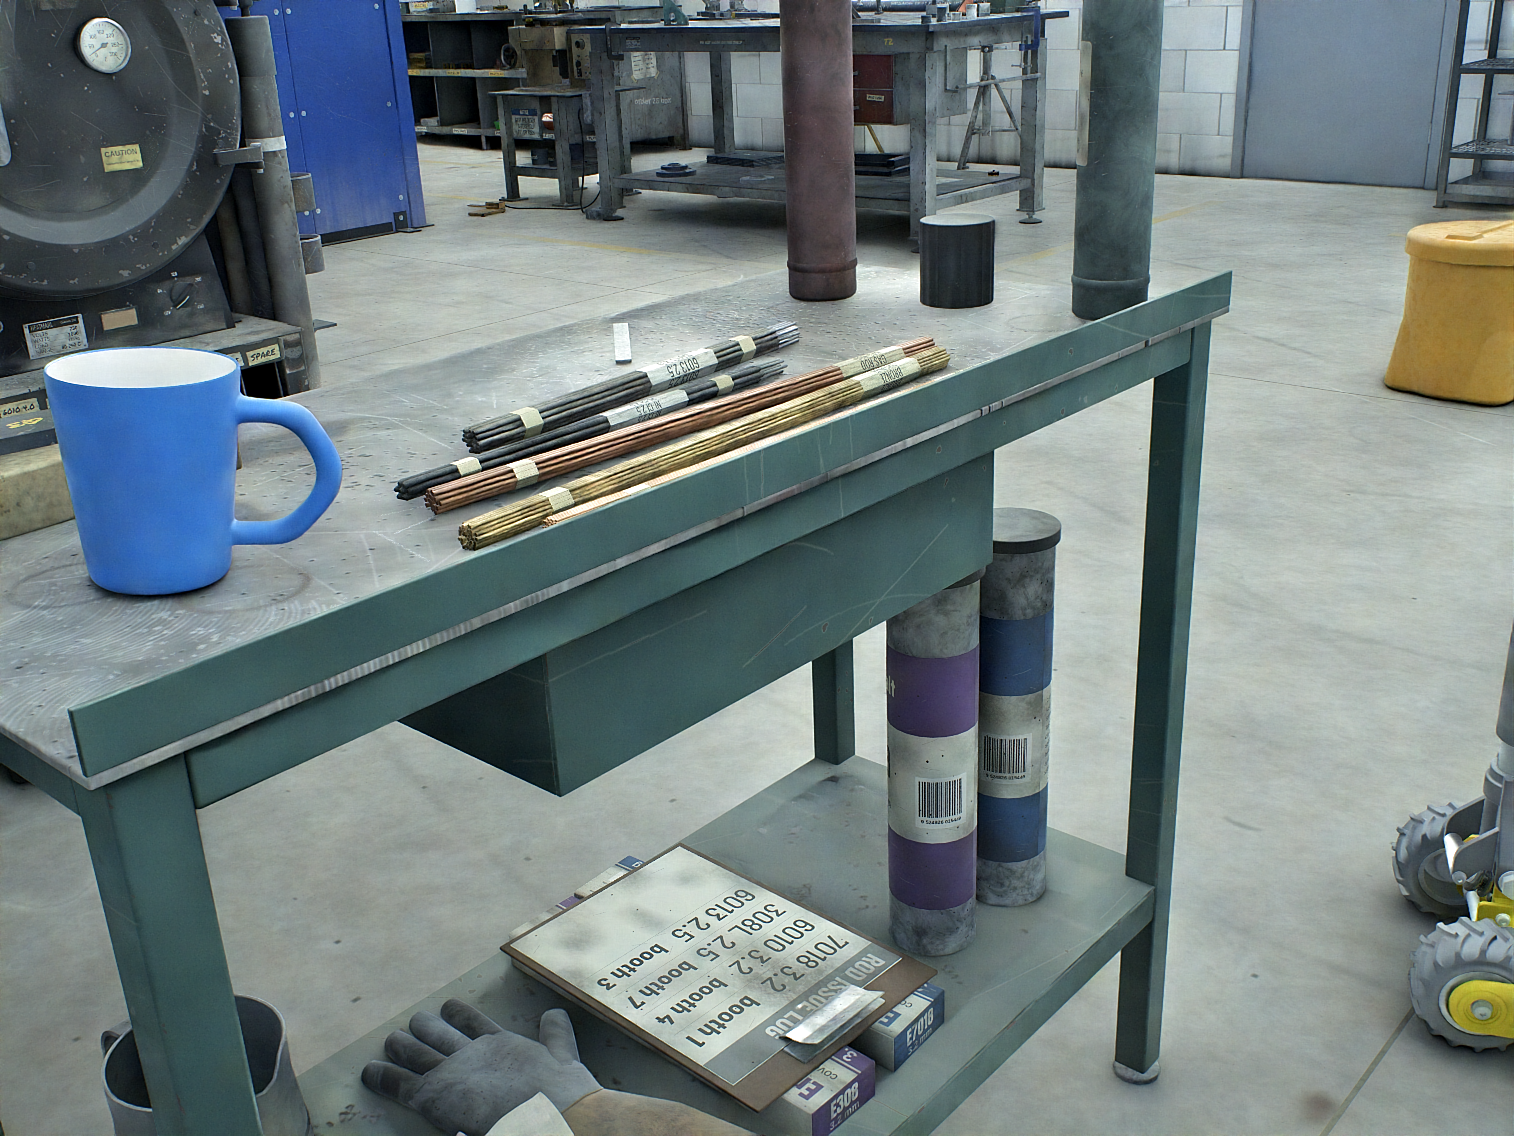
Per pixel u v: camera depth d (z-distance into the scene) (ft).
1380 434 11.624
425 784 7.173
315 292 18.836
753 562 3.078
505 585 2.382
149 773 2.020
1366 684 7.731
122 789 1.995
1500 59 21.286
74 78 6.711
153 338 7.447
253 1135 2.284
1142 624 4.508
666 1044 3.983
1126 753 7.170
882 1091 3.965
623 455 3.111
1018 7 20.649
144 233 7.050
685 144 31.960
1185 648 4.537
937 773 4.260
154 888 2.063
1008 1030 4.198
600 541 2.520
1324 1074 5.082
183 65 7.038
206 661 2.011
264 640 2.071
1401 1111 4.907
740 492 2.765
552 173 24.972
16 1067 5.394
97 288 6.942
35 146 6.649
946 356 3.647
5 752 2.214
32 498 2.798
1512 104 21.709
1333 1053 5.176
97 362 2.515
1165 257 18.653
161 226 7.104
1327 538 9.645
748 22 21.488
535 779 2.838
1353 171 23.472
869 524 3.358
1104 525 10.031
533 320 16.765
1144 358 3.932
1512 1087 4.988
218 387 2.390
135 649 2.293
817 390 3.496
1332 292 16.397
